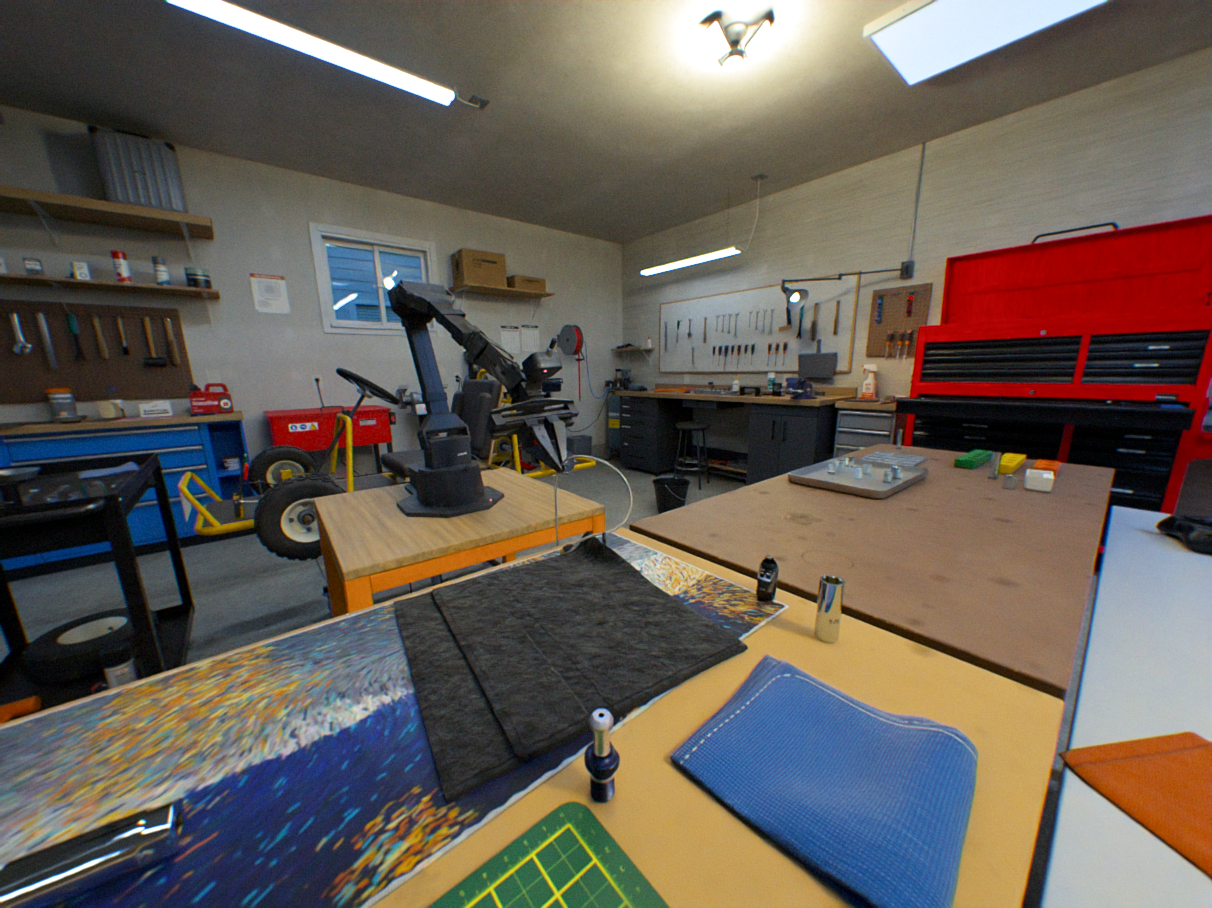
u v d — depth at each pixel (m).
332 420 3.246
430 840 0.256
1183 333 2.046
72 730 0.339
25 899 0.213
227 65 2.194
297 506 1.428
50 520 1.059
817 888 0.230
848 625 0.462
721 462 4.543
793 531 0.728
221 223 3.132
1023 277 2.749
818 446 3.379
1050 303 2.697
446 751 0.310
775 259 4.002
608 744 0.272
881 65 2.266
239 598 2.322
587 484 4.517
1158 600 0.687
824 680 0.382
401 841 0.255
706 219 4.491
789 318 3.924
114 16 1.885
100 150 2.566
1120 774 0.393
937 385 2.778
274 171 3.271
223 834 0.261
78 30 1.958
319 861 0.246
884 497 0.893
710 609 0.495
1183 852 0.332
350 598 0.628
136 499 1.548
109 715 0.353
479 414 2.059
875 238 3.378
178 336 3.064
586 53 2.148
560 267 4.956
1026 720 0.336
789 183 3.711
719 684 0.379
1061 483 0.991
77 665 1.499
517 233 4.566
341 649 0.433
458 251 3.994
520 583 0.544
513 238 4.547
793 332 3.950
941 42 2.053
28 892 0.214
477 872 0.237
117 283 2.667
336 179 3.503
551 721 0.330
